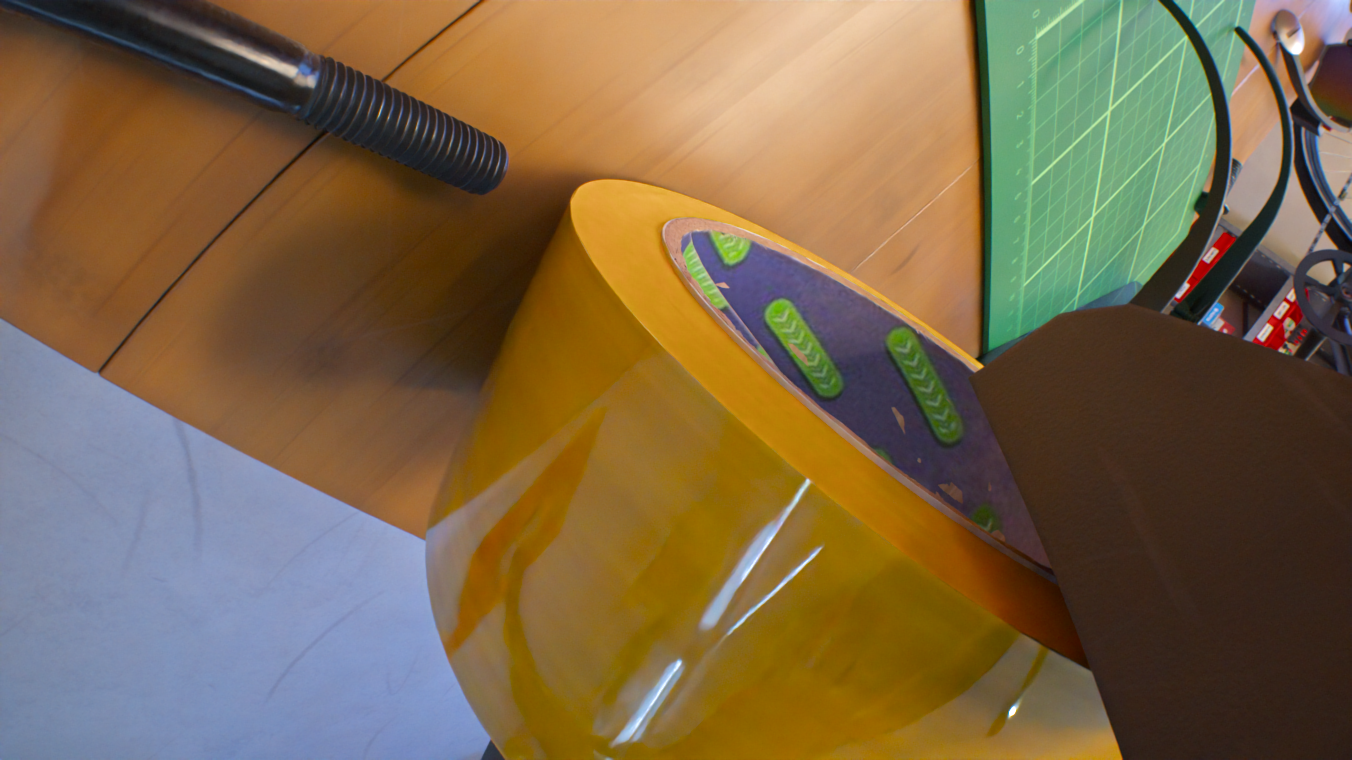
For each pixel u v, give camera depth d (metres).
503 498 0.066
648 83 0.097
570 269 0.064
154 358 0.079
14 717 1.071
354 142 0.073
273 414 0.096
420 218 0.091
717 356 0.056
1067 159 0.180
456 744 2.321
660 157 0.108
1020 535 0.111
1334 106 0.303
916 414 0.128
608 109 0.097
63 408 0.832
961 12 0.122
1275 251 2.298
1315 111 0.274
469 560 0.071
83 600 1.039
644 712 0.055
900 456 0.131
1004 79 0.139
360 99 0.068
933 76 0.130
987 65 0.133
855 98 0.123
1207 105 0.225
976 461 0.122
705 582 0.051
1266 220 0.219
